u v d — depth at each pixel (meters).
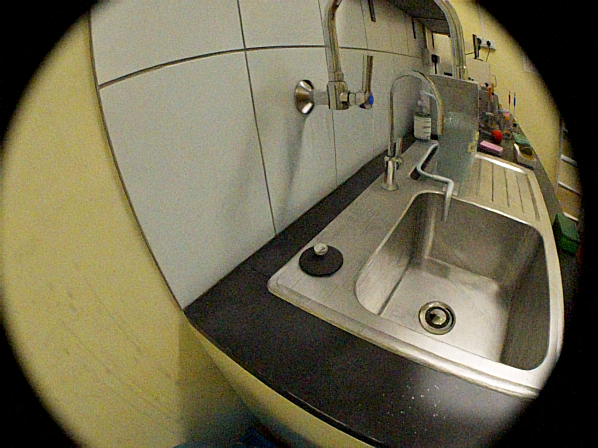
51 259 0.197
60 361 0.211
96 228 0.237
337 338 0.296
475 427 0.161
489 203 0.468
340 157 0.565
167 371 0.363
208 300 0.368
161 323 0.337
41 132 0.154
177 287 0.338
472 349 0.389
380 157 0.713
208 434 0.495
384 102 0.677
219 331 0.322
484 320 0.431
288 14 0.325
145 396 0.334
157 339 0.337
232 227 0.387
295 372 0.267
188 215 0.323
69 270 0.217
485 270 0.512
